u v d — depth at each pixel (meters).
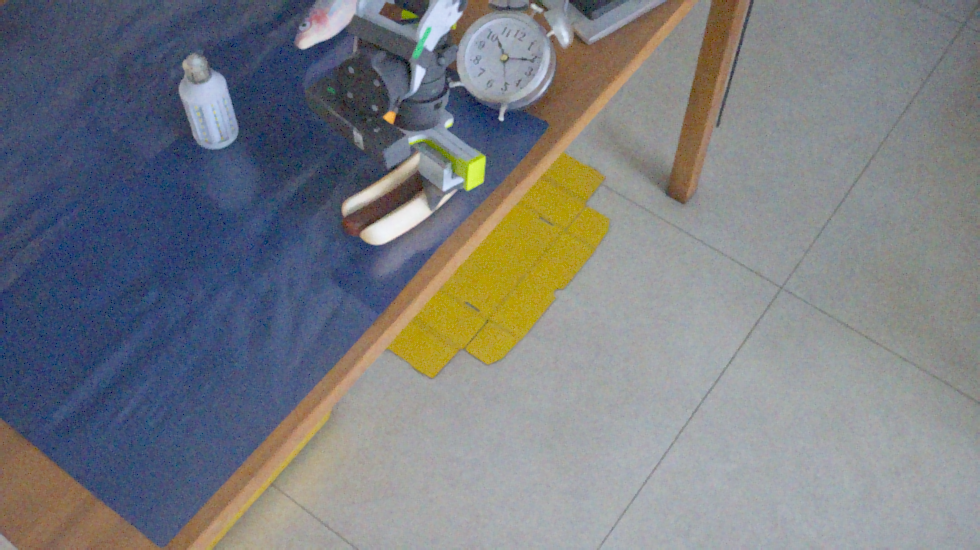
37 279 1.154
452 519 1.796
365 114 1.027
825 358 1.959
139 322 1.125
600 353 1.962
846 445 1.870
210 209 1.202
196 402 1.079
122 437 1.058
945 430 1.886
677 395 1.919
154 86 1.298
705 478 1.837
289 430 1.065
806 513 1.805
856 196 2.152
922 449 1.867
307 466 1.843
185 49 1.331
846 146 2.219
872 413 1.902
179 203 1.207
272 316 1.132
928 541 1.780
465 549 1.769
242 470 1.042
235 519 1.772
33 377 1.092
